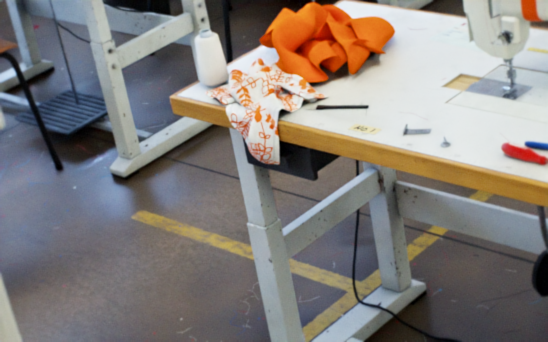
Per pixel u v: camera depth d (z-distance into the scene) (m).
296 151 2.438
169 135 4.092
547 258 2.262
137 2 5.053
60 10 4.627
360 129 2.302
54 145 4.299
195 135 4.183
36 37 5.286
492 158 2.124
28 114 4.381
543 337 2.912
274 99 2.438
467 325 3.002
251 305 3.231
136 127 4.317
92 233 3.708
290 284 2.765
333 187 3.711
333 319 3.116
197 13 4.065
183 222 3.675
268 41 2.653
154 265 3.487
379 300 3.062
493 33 2.250
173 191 3.857
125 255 3.562
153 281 3.414
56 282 3.494
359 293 3.198
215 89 2.572
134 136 3.974
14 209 3.927
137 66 4.810
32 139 4.373
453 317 3.040
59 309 3.368
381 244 3.040
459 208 2.860
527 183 2.038
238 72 2.576
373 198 2.986
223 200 3.753
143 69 4.773
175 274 3.427
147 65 4.802
